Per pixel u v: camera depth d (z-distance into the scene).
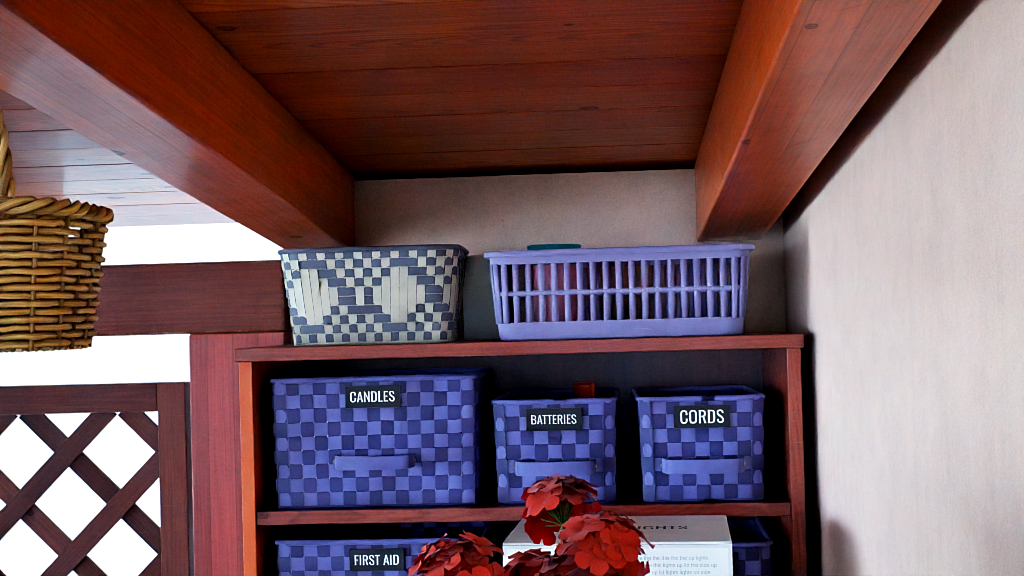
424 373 2.056
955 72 1.025
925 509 1.165
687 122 1.803
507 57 1.479
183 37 1.275
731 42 1.421
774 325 2.062
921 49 1.132
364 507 1.821
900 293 1.241
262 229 1.863
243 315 2.079
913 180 1.175
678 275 1.979
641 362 2.068
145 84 1.165
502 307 1.910
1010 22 0.883
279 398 1.827
